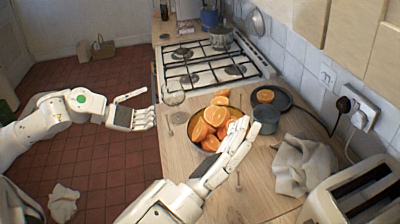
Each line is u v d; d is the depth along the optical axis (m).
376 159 0.461
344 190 0.439
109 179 1.385
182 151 0.705
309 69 0.878
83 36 2.993
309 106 0.909
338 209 0.364
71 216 1.064
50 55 2.853
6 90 1.722
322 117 0.836
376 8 0.193
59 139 1.640
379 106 0.566
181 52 1.312
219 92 0.945
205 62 1.267
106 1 2.941
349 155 0.680
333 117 0.771
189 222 0.275
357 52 0.225
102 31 3.089
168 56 1.321
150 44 3.393
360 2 0.210
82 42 2.962
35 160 1.385
